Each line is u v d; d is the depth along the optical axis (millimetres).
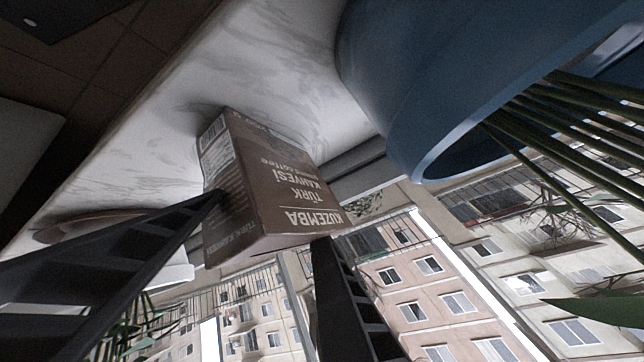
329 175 234
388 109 68
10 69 561
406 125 57
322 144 194
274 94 120
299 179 116
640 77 68
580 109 62
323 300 80
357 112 165
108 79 662
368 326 66
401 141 63
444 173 108
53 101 668
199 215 59
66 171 911
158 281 156
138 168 140
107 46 584
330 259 96
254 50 93
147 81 660
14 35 505
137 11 538
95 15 514
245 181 76
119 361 143
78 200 151
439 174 106
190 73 93
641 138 54
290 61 104
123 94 720
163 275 162
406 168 73
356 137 204
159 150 131
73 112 720
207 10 570
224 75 100
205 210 62
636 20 60
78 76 627
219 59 92
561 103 65
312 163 162
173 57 603
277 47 95
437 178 102
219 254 74
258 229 66
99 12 511
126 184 152
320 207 109
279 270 242
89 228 165
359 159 221
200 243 317
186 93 102
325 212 109
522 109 60
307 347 193
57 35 524
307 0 82
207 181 103
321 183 143
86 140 839
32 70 578
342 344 62
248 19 81
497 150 108
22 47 529
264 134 125
